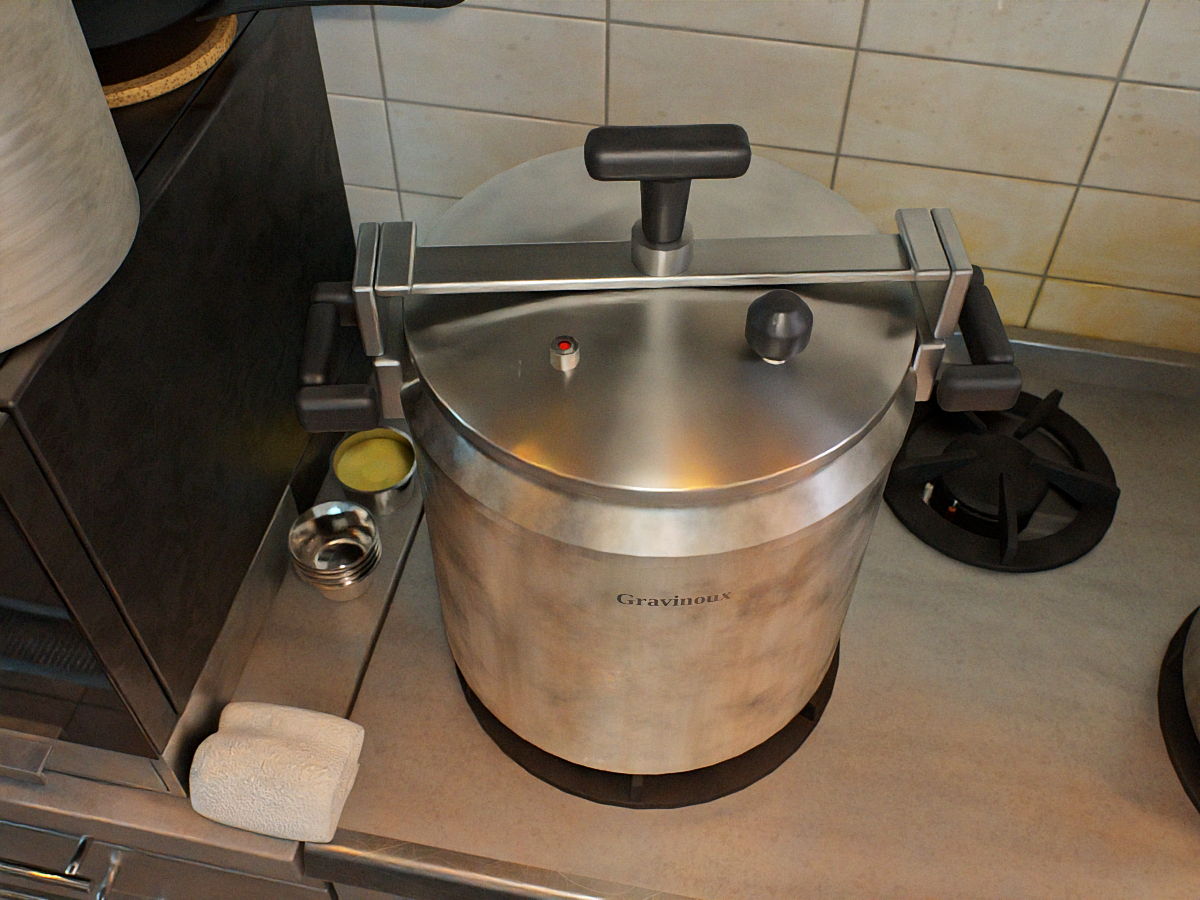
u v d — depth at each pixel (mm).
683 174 599
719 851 829
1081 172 980
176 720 800
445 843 831
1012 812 848
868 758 875
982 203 1021
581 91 1015
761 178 733
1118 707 902
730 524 610
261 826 816
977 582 975
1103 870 821
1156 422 1089
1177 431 1082
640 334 633
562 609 672
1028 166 985
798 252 661
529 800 852
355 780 861
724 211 702
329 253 947
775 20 932
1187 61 891
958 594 967
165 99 732
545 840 833
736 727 784
